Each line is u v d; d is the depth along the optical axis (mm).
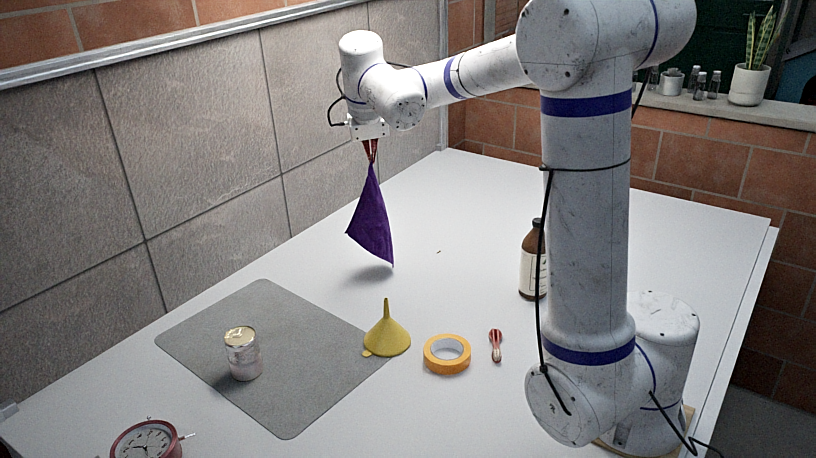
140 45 1358
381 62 1344
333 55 1929
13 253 1279
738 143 2165
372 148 1587
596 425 988
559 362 1004
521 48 851
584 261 919
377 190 1647
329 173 2067
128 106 1404
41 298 1355
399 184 2329
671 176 2360
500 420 1283
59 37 1300
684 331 1071
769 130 2088
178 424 1304
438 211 2124
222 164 1675
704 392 1335
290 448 1237
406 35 2223
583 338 969
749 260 1788
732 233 1926
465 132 2856
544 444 1225
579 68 783
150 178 1501
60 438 1282
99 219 1418
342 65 1367
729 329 1518
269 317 1619
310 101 1897
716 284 1688
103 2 1354
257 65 1685
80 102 1311
